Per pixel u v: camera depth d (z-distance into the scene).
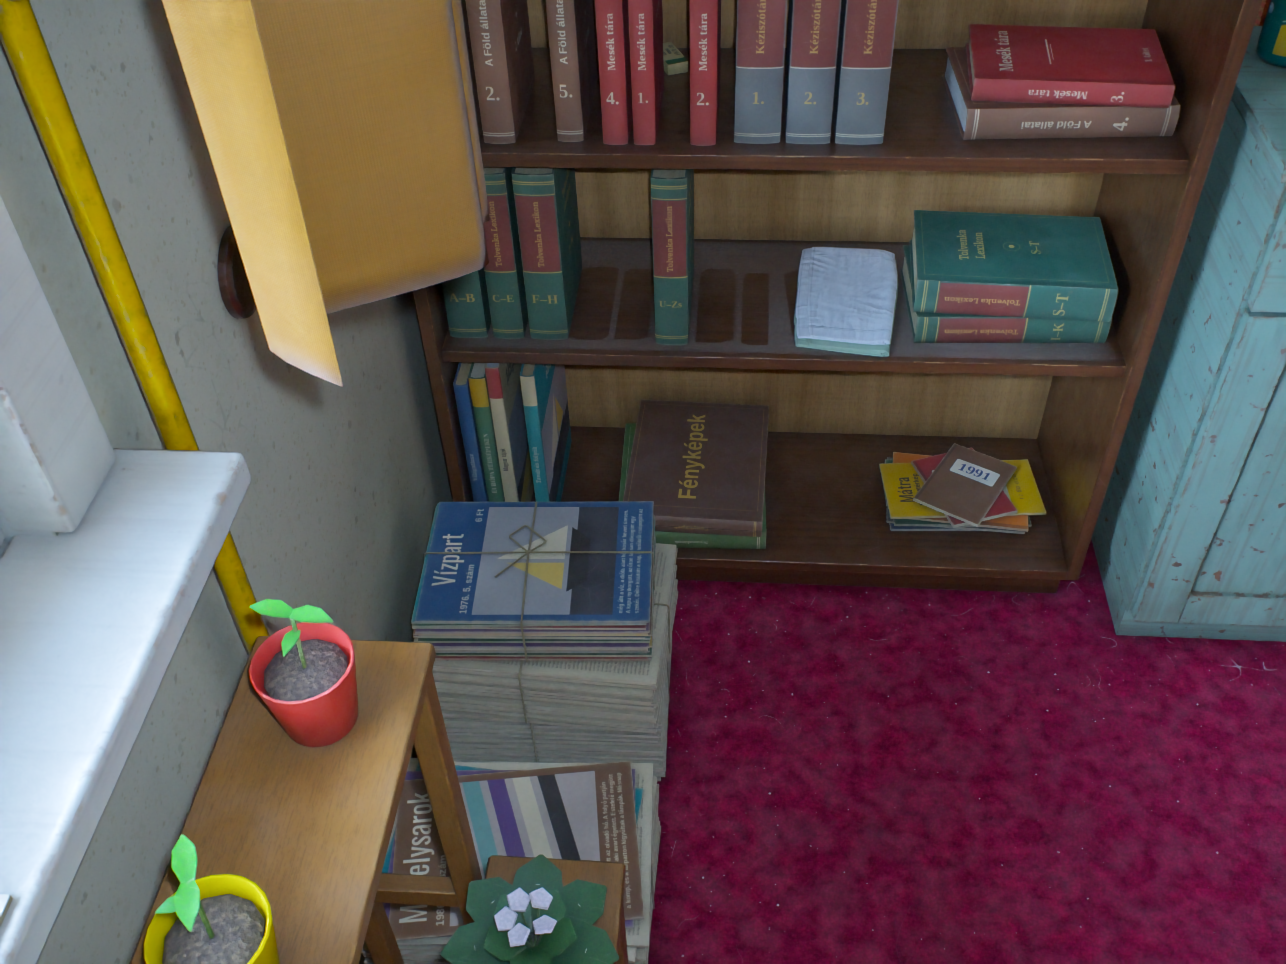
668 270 1.540
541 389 1.723
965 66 1.458
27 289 0.739
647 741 1.603
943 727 1.720
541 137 1.442
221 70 0.570
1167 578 1.659
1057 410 1.893
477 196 0.722
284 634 0.824
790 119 1.394
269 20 0.607
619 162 1.415
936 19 1.554
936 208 1.739
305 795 0.801
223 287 1.042
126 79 0.877
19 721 0.698
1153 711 1.728
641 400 2.014
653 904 1.527
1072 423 1.805
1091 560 1.937
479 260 0.747
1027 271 1.559
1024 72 1.384
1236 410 1.453
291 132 0.647
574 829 1.451
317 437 1.296
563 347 1.624
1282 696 1.739
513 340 1.639
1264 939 1.485
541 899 0.948
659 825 1.579
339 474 1.371
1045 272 1.556
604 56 1.351
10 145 0.741
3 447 0.750
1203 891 1.532
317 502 1.302
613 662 1.529
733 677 1.794
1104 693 1.753
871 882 1.555
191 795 1.018
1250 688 1.751
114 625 0.748
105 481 0.842
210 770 0.818
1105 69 1.383
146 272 0.914
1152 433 1.657
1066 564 1.815
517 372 1.796
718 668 1.807
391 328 1.556
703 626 1.865
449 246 0.729
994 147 1.392
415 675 0.869
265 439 1.154
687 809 1.639
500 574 1.538
